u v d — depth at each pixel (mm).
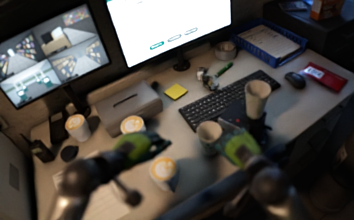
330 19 1015
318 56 1011
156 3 833
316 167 1342
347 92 822
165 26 910
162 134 878
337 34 999
